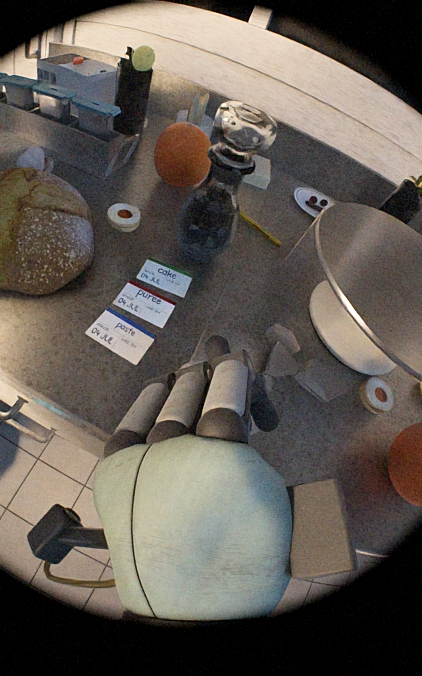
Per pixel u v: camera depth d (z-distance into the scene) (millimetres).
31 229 278
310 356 374
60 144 457
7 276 279
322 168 606
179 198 487
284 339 331
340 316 389
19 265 274
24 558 770
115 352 308
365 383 356
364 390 351
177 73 694
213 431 94
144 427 123
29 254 274
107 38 671
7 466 912
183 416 114
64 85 503
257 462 88
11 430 978
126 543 74
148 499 79
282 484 95
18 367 274
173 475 82
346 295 273
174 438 98
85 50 589
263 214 526
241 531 77
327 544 76
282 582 75
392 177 671
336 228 339
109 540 80
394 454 285
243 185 566
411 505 290
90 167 470
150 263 389
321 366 331
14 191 285
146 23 604
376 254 333
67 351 296
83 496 928
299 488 94
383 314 274
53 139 454
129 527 76
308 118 659
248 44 573
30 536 123
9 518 827
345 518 80
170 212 461
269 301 409
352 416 340
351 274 295
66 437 701
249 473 84
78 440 568
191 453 87
